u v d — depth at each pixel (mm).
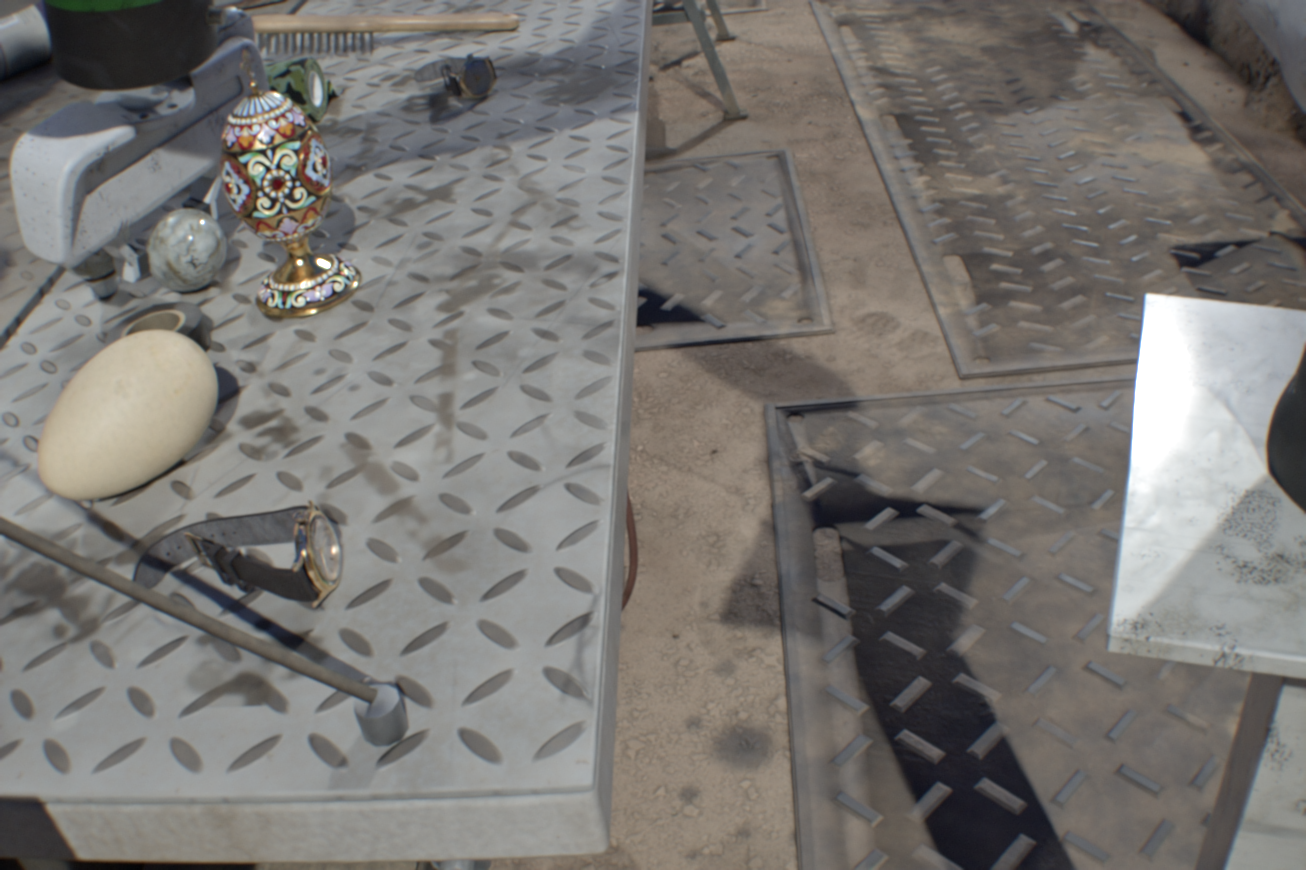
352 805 442
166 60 662
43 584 558
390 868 758
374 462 607
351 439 628
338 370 688
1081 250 2461
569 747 444
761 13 4069
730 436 2082
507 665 482
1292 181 2642
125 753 463
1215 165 2735
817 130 3145
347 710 471
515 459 596
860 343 2273
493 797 438
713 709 1592
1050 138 2945
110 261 791
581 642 488
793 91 3403
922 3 3977
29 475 640
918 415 2056
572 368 657
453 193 873
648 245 2695
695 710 1594
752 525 1885
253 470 616
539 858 1428
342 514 576
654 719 1590
